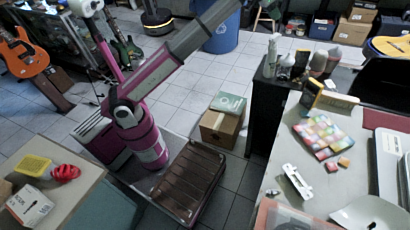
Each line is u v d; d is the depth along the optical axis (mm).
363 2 2424
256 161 1747
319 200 646
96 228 1099
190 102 2277
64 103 2299
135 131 1104
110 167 1440
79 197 868
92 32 1062
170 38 3253
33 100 2531
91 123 1266
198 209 1307
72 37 2152
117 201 1200
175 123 2098
